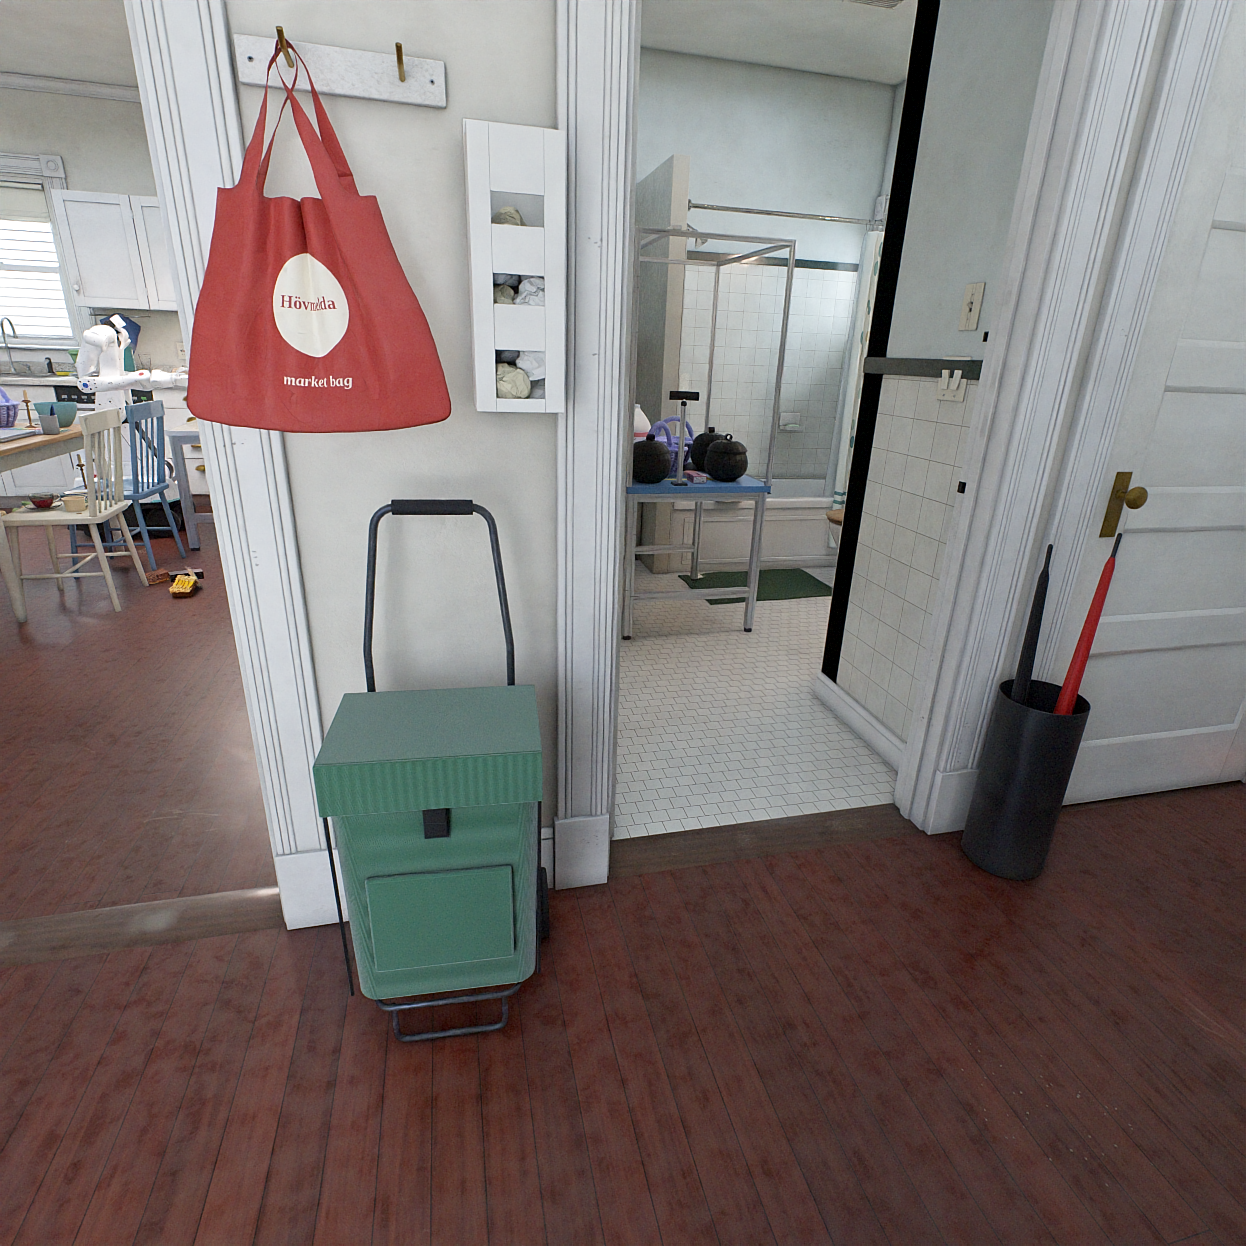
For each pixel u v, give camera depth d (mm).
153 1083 1240
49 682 2638
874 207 4548
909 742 2019
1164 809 2136
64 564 3977
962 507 1744
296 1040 1326
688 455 3577
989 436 1659
